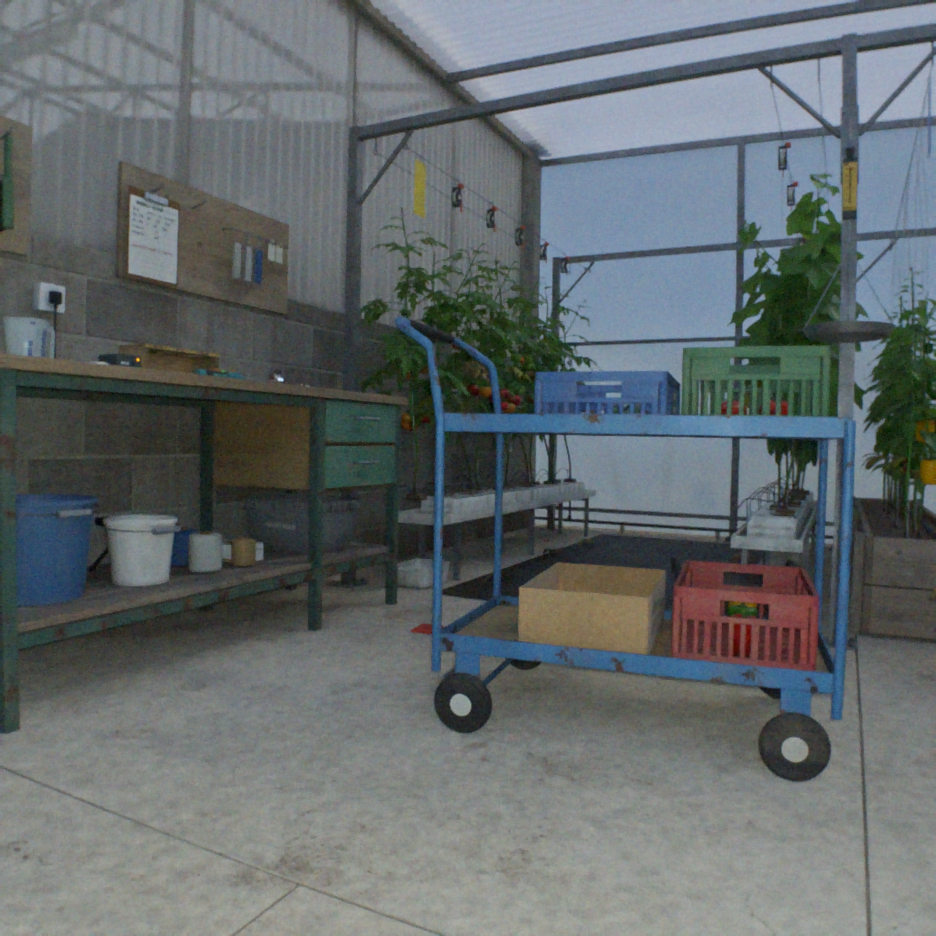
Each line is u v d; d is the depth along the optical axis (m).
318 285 3.584
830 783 1.481
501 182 5.427
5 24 2.182
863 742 1.694
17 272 2.226
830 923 1.028
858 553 2.675
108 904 1.040
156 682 2.027
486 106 3.097
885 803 1.391
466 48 4.255
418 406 3.817
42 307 2.258
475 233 5.050
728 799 1.415
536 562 4.223
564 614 1.718
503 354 4.154
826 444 1.909
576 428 1.660
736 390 1.950
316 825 1.294
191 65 2.847
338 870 1.156
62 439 2.386
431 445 4.551
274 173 3.284
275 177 3.287
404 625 2.741
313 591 2.629
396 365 3.603
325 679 2.101
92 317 2.467
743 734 1.744
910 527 3.335
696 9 3.738
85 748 1.575
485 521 5.268
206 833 1.252
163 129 2.738
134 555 2.125
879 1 3.474
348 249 3.420
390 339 3.412
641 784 1.480
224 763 1.533
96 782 1.421
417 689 2.036
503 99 3.062
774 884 1.129
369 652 2.382
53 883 1.082
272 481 2.750
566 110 5.030
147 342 2.674
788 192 3.537
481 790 1.446
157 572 2.169
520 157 5.698
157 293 2.707
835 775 1.518
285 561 2.645
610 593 2.077
